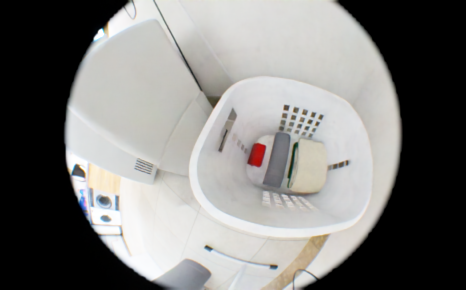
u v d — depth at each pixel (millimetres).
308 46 97
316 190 163
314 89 156
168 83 130
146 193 387
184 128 202
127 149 77
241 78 318
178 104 170
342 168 120
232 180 223
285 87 203
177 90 157
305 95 187
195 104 217
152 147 129
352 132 100
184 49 222
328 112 171
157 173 449
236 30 138
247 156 352
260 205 143
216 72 323
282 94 225
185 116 198
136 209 305
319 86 184
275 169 257
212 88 421
